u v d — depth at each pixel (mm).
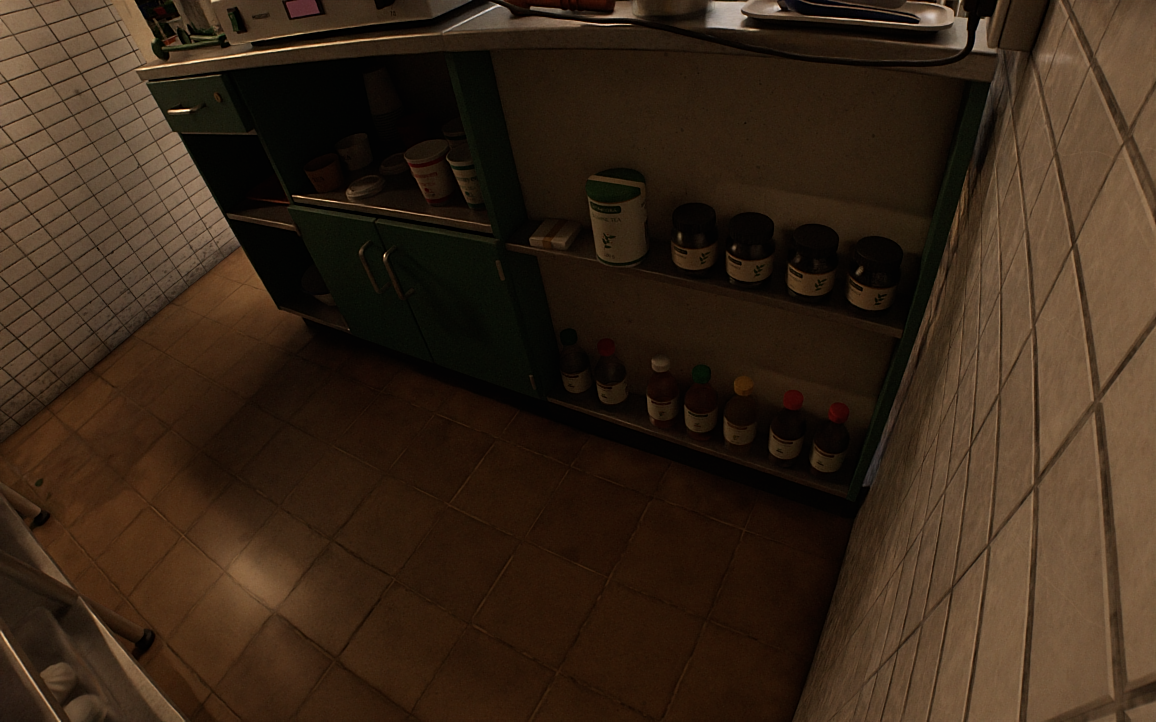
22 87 1474
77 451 1559
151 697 795
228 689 1007
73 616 913
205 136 1341
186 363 1778
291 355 1711
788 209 774
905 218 693
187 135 1299
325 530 1250
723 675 931
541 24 664
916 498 469
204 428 1542
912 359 847
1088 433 166
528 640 1024
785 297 797
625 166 858
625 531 1154
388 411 1482
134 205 1859
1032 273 279
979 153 578
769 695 894
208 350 1807
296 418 1514
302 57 878
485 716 935
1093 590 135
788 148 712
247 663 1043
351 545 1214
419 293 1209
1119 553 128
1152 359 137
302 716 961
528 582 1106
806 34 523
